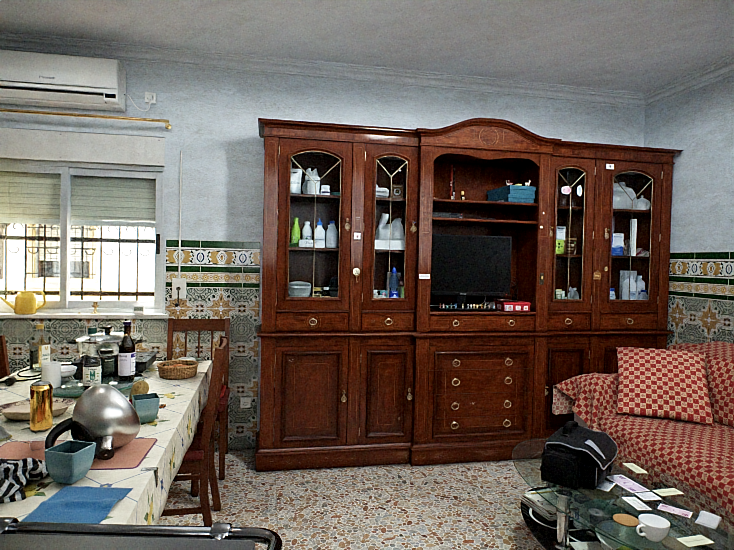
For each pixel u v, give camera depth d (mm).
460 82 3860
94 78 3210
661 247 3801
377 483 3136
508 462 3513
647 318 3798
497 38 3156
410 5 2773
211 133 3557
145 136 3487
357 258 3362
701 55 3326
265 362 3264
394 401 3444
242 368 3628
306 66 3600
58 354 3395
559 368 3675
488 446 3501
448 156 3684
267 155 3234
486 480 3213
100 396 1511
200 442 2459
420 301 3405
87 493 1284
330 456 3340
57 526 920
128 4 2825
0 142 3316
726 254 3427
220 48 3401
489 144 3471
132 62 3447
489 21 2935
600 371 3733
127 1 2792
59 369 2163
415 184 3429
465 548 2440
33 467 1332
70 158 3399
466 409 3496
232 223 3599
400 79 3782
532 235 3773
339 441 3373
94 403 1497
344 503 2868
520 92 3971
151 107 3477
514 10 2800
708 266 3566
